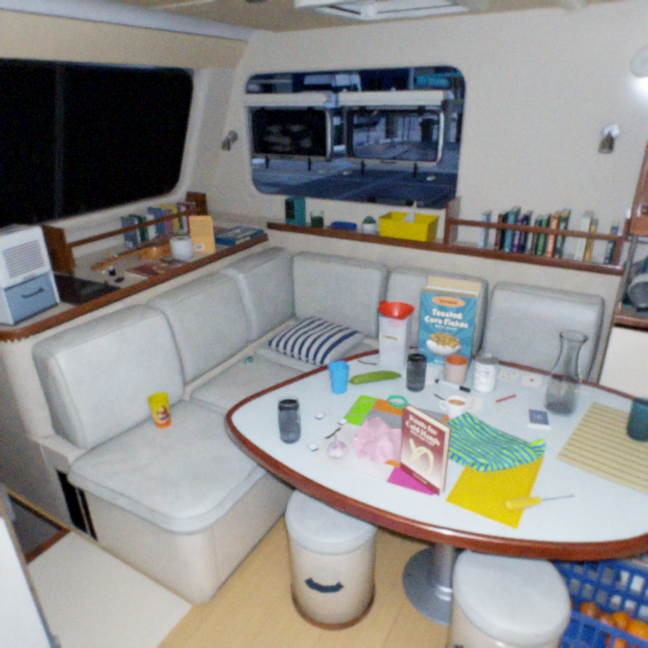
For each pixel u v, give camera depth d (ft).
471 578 4.634
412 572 6.228
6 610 3.925
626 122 6.961
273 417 5.306
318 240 9.372
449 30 7.652
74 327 6.349
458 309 5.857
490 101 7.721
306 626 5.672
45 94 7.147
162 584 6.196
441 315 5.973
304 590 5.526
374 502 4.186
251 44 9.403
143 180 9.587
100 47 7.181
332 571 5.241
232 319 8.194
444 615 5.715
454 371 5.711
